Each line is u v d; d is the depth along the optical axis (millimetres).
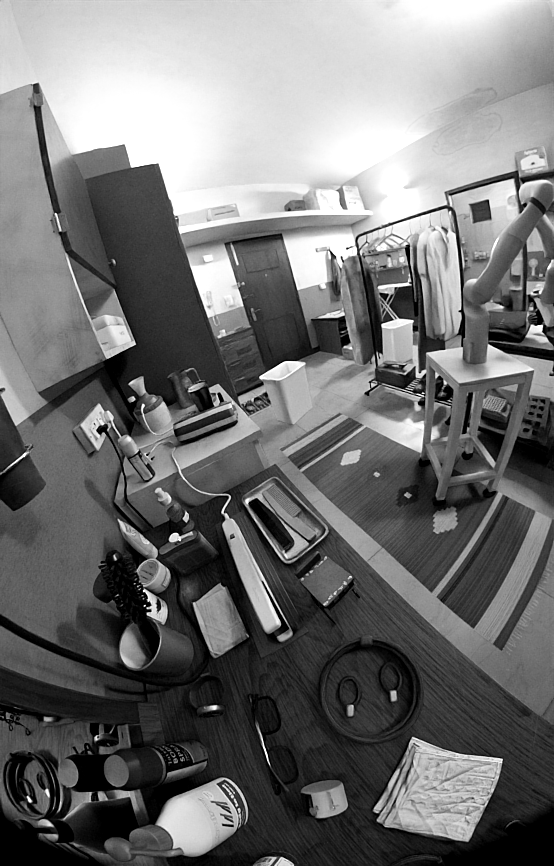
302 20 487
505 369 606
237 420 642
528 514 650
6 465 151
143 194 730
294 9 412
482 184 1626
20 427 271
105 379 797
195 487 547
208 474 557
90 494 393
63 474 337
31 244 283
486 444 1115
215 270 2791
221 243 2729
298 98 1194
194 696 154
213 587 329
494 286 556
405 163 2215
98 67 475
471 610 470
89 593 230
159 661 166
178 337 964
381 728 93
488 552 620
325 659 191
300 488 1359
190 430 607
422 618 200
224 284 2895
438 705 94
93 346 395
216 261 2765
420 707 95
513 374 570
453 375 694
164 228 814
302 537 392
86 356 392
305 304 3555
